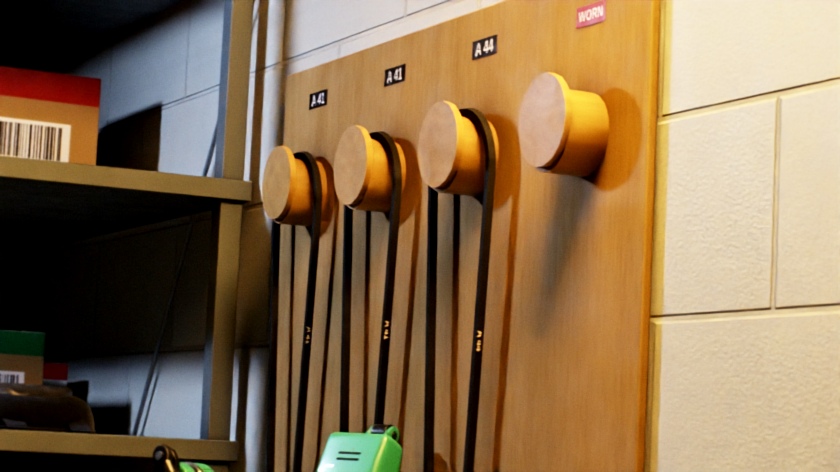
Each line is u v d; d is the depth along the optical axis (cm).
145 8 351.5
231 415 312.2
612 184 218.0
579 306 221.9
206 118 332.6
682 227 208.5
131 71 368.9
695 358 204.4
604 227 218.7
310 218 284.5
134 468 349.5
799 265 190.7
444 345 248.9
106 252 372.7
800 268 190.5
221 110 311.3
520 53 238.2
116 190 303.0
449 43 254.5
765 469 192.6
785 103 194.7
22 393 310.6
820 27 190.8
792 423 189.5
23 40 385.0
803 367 188.8
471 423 235.5
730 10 204.1
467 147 239.2
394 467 243.4
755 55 199.7
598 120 219.2
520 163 236.0
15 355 339.9
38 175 295.1
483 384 239.4
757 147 198.1
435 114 243.6
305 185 282.4
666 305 209.9
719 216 202.8
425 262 255.2
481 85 246.1
